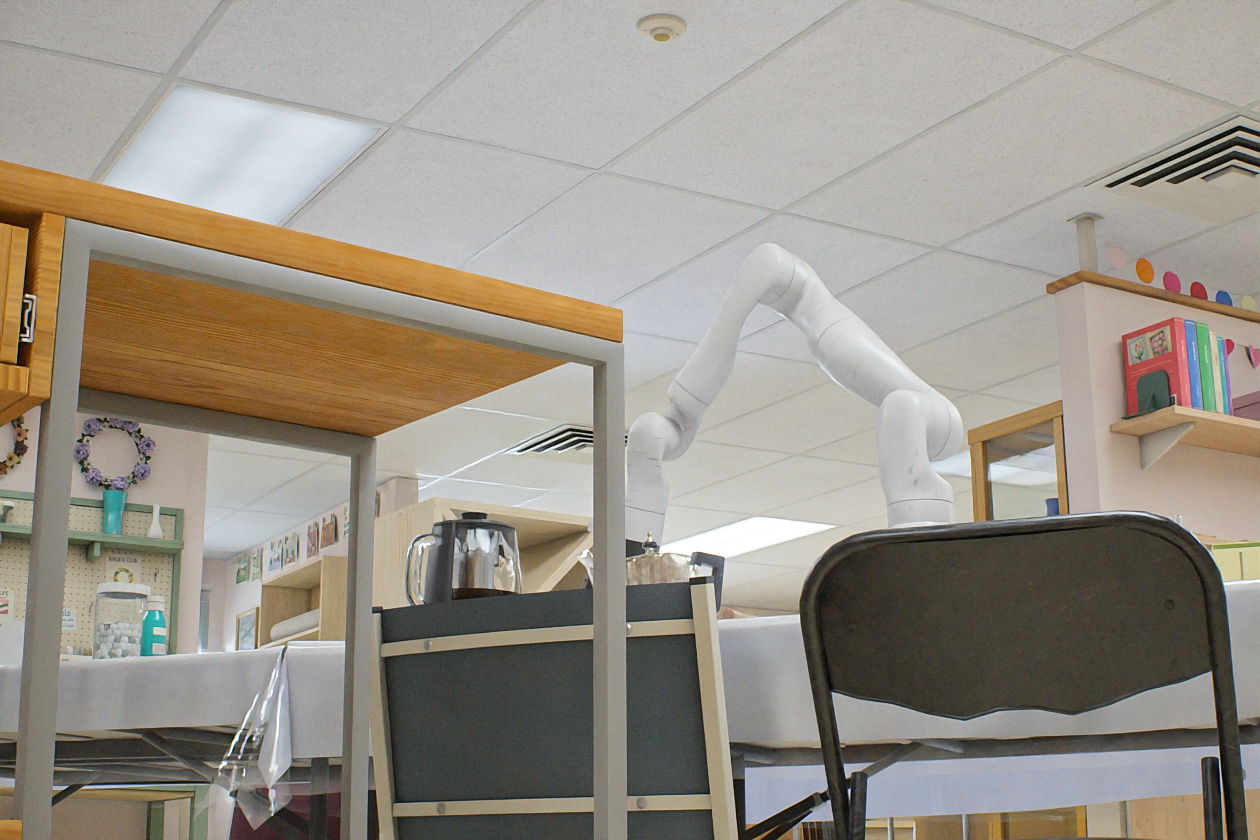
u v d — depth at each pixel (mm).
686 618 1975
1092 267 5182
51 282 1375
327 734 2300
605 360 1726
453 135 4630
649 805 1965
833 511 9357
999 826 5103
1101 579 1763
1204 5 3939
